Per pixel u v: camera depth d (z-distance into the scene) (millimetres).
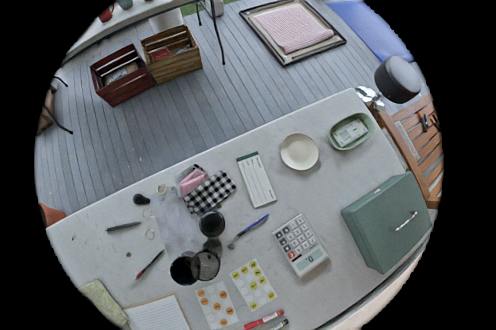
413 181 562
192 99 1529
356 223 546
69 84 1554
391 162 671
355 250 593
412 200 546
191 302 544
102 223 591
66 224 582
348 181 649
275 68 1628
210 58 1633
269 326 531
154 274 560
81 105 1499
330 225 612
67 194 1314
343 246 596
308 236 583
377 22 1887
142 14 842
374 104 1498
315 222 613
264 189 628
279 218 613
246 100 1539
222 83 1572
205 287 556
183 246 582
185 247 581
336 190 640
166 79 1536
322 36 1672
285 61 1611
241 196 627
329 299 554
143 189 623
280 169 652
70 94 1527
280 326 519
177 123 1475
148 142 1432
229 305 545
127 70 1468
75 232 578
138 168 1382
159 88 1548
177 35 1494
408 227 525
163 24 1409
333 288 562
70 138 1424
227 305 545
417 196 550
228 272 570
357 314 512
